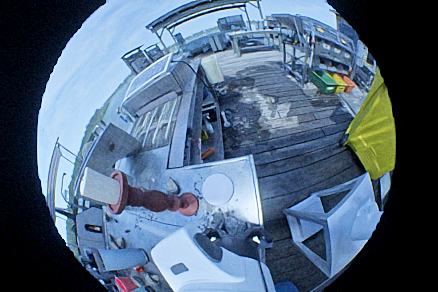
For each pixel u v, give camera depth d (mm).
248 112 1574
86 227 547
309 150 1017
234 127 1522
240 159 308
